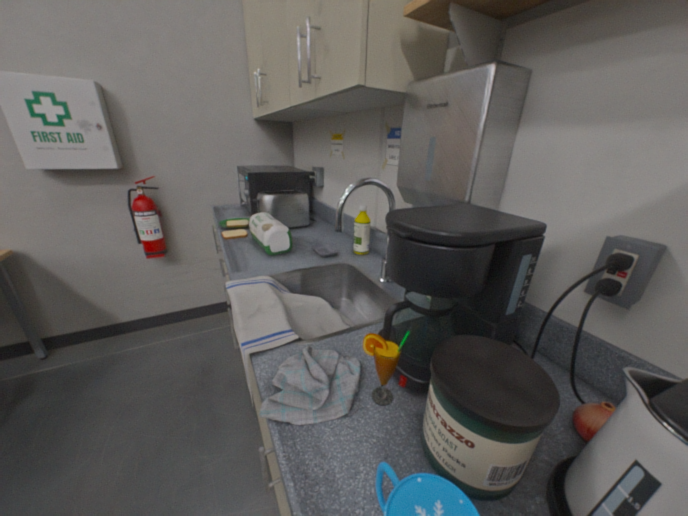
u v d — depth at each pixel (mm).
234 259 1110
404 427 473
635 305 507
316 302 944
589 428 437
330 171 1596
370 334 482
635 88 464
